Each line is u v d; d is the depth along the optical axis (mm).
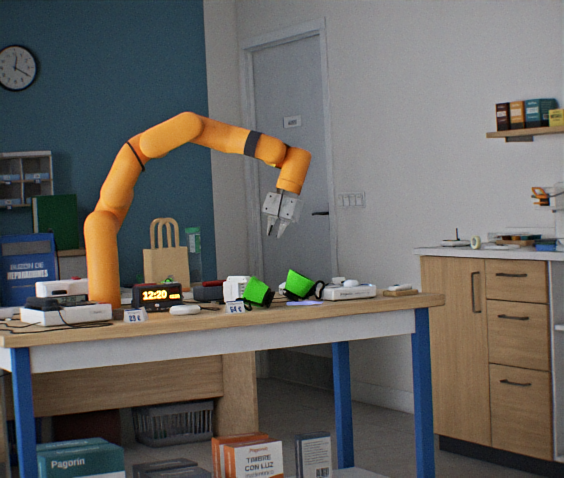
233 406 6519
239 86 8795
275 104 8437
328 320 4173
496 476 5485
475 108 6442
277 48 8363
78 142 8339
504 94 6224
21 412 3749
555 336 5256
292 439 6581
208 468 5986
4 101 8133
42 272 5917
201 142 4142
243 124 8745
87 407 6316
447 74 6636
